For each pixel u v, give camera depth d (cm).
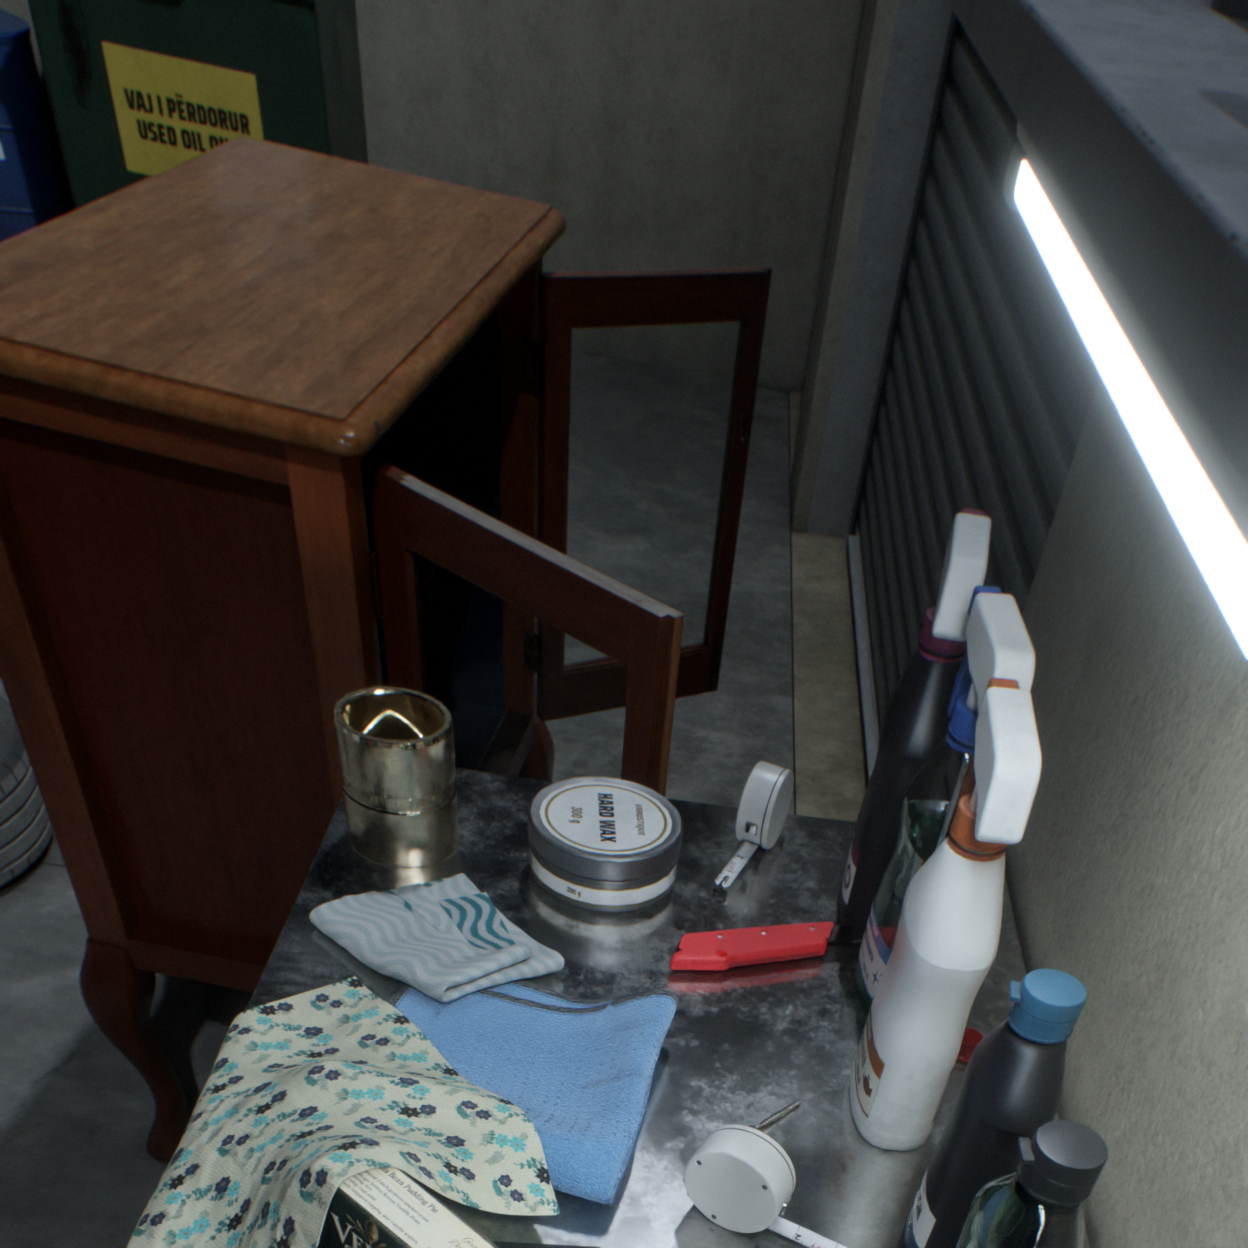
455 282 142.0
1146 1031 72.8
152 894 157.1
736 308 183.4
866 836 90.3
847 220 340.6
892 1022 73.8
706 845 102.0
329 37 386.9
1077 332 181.0
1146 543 84.2
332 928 86.6
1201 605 73.9
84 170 401.3
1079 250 39.3
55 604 132.3
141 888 156.7
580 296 171.2
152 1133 185.7
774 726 308.1
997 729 63.2
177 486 121.9
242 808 145.8
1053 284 197.6
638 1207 73.6
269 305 128.2
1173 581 78.6
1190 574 76.2
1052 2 38.8
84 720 141.3
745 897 97.5
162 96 387.9
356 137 420.1
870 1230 74.4
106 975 161.6
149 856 153.0
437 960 83.8
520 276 152.2
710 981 89.7
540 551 112.1
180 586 128.6
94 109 391.3
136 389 111.3
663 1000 80.8
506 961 83.1
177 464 120.5
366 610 126.0
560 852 90.6
